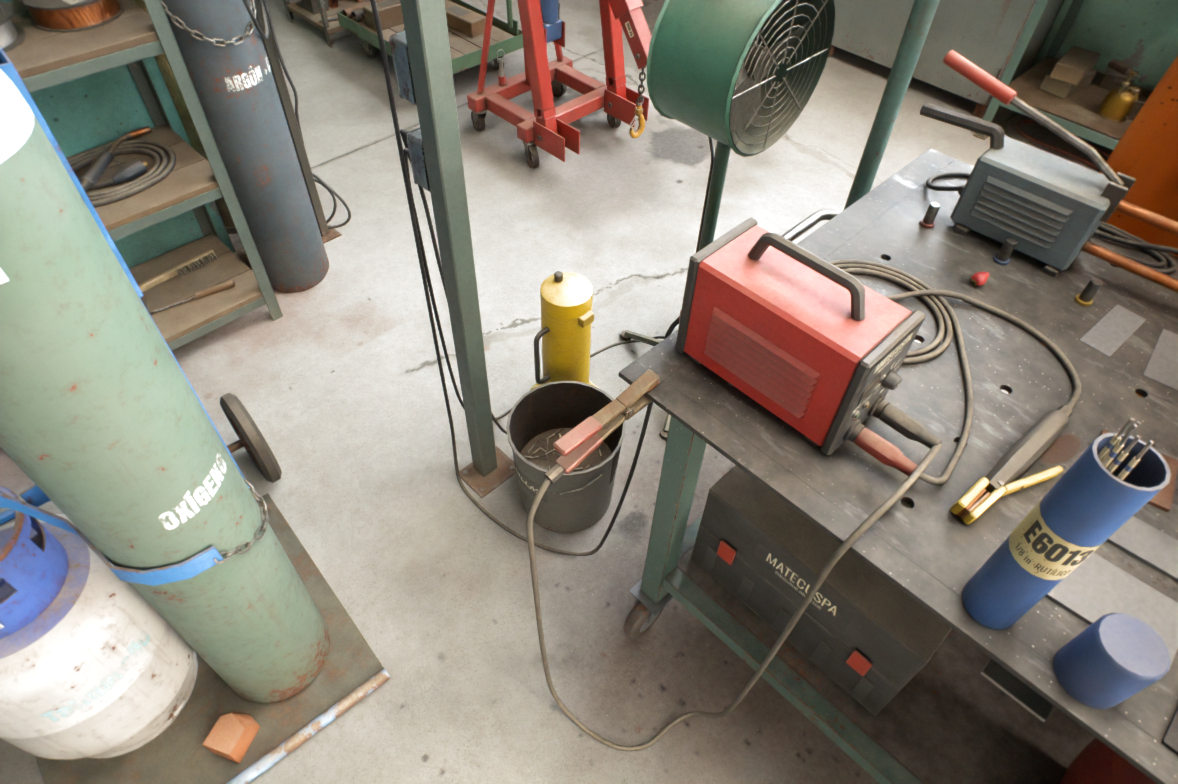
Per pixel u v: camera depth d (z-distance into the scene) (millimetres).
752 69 1500
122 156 2082
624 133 3245
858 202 1460
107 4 1729
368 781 1516
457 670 1671
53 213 768
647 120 3325
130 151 2083
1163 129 1376
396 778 1521
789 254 974
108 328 867
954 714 1372
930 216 1394
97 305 845
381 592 1791
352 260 2617
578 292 1808
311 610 1561
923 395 1124
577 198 2908
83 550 1313
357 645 1698
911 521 975
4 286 748
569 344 1883
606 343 2378
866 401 991
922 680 1413
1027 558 779
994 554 843
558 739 1580
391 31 3469
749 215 2866
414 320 2423
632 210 2865
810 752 1578
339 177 2956
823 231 1393
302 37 3781
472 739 1576
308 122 3229
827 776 1548
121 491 994
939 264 1337
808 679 1408
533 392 1839
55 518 1145
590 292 1817
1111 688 784
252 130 2057
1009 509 992
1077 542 726
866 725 1355
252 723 1540
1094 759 1161
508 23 3376
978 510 957
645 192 2949
